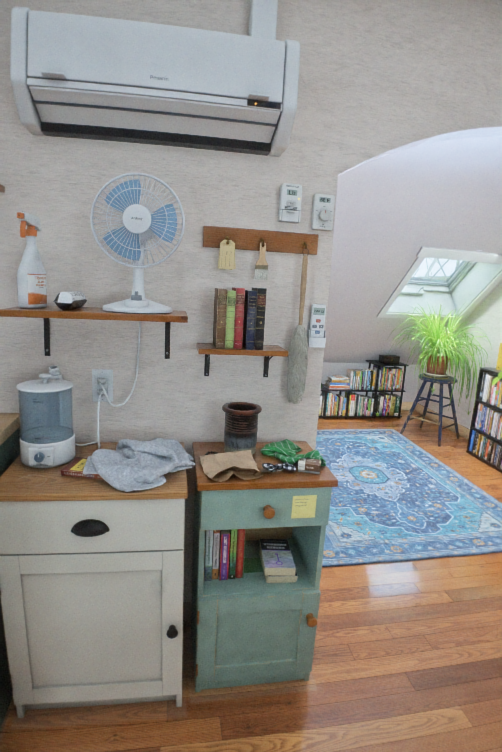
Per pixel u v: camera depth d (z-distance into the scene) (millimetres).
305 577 1506
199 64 1198
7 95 1298
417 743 1309
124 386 1543
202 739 1299
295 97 1261
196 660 1436
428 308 4312
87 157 1375
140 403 1565
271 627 1444
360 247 3409
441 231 3303
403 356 5013
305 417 1682
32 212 1380
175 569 1274
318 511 1372
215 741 1295
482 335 4157
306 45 1413
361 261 3553
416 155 2703
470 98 1539
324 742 1308
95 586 1251
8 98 1301
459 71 1512
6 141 1325
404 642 1729
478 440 3798
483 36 1500
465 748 1292
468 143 2641
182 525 1249
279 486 1318
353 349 4799
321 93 1452
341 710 1421
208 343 1545
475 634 1778
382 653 1670
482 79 1531
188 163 1430
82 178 1385
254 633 1437
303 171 1496
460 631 1794
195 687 1459
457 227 3273
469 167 2799
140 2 1306
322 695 1476
